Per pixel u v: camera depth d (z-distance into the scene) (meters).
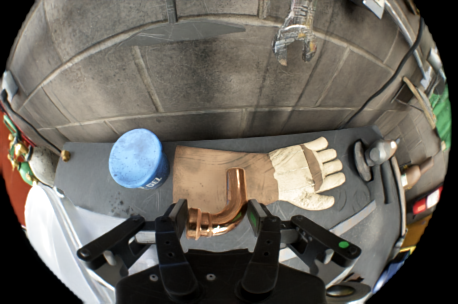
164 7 0.130
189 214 0.095
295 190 0.199
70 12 0.063
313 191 0.202
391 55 0.144
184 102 0.291
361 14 0.104
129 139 0.205
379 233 0.110
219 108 0.321
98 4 0.086
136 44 0.115
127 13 0.120
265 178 0.219
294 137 0.295
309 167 0.224
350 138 0.292
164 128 0.366
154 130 0.370
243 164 0.236
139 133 0.213
